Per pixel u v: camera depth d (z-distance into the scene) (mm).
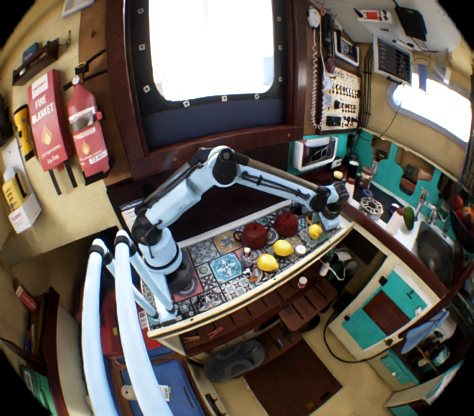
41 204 309
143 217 381
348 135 877
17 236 249
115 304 681
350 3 281
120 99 334
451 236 373
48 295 390
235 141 554
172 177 408
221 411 468
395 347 468
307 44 495
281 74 560
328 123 709
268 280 489
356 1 248
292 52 494
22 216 211
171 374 466
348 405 397
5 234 163
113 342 479
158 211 368
